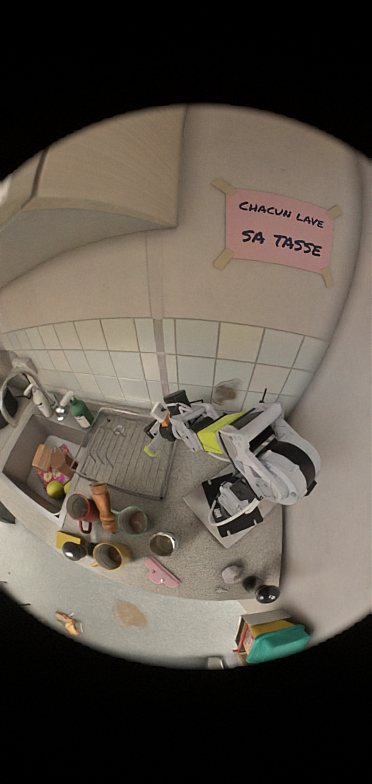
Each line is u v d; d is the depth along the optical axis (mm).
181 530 376
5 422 508
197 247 260
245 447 179
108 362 481
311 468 160
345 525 173
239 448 189
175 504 433
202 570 286
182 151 99
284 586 215
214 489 450
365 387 225
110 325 393
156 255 273
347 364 283
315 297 287
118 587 552
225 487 327
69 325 398
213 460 544
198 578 267
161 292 330
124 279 312
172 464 515
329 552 169
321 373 386
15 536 506
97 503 339
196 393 527
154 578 247
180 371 474
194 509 412
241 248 249
